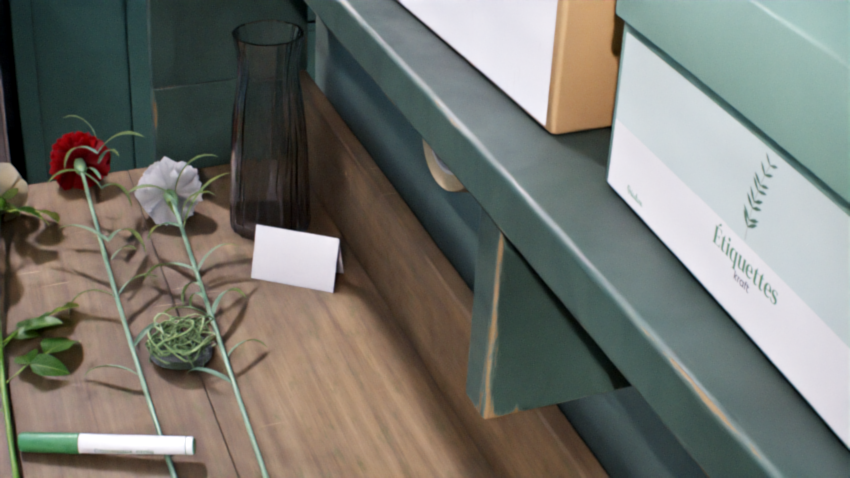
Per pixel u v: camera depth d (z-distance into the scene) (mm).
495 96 450
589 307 351
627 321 331
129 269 1110
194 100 1247
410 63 474
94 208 1206
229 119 1274
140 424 920
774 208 298
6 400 913
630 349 331
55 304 1054
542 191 387
